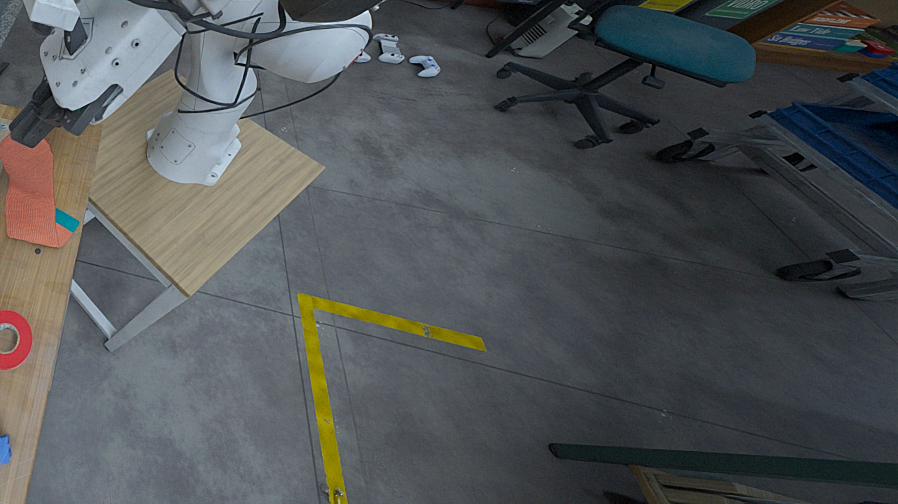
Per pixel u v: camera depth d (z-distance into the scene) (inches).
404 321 49.27
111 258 55.18
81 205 19.79
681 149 61.19
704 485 31.95
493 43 84.07
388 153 66.03
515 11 88.02
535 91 74.78
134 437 42.37
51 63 12.10
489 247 55.26
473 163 64.43
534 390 44.45
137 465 40.88
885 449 40.68
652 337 47.68
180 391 44.97
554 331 48.28
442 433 42.14
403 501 38.80
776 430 41.82
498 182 62.04
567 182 61.82
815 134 50.71
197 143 25.98
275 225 57.97
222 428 42.73
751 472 29.60
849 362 45.66
